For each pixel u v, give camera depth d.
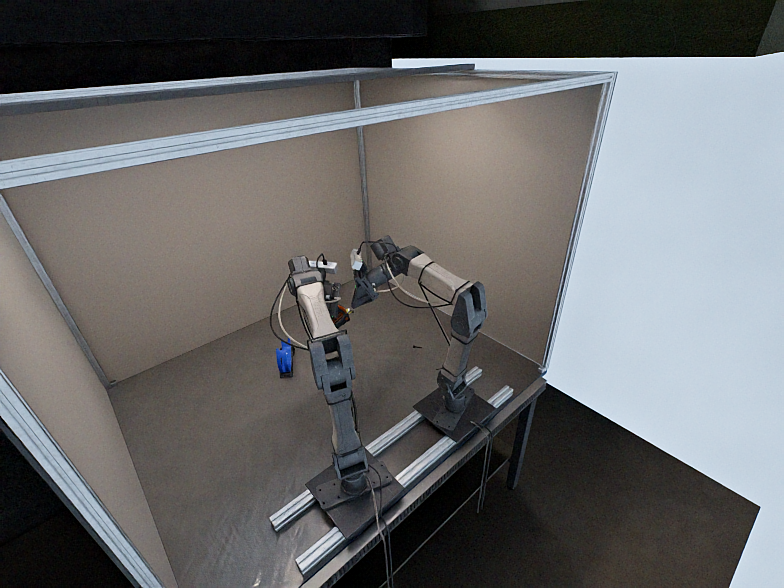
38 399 0.573
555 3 1.618
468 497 1.637
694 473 1.942
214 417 1.362
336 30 1.734
